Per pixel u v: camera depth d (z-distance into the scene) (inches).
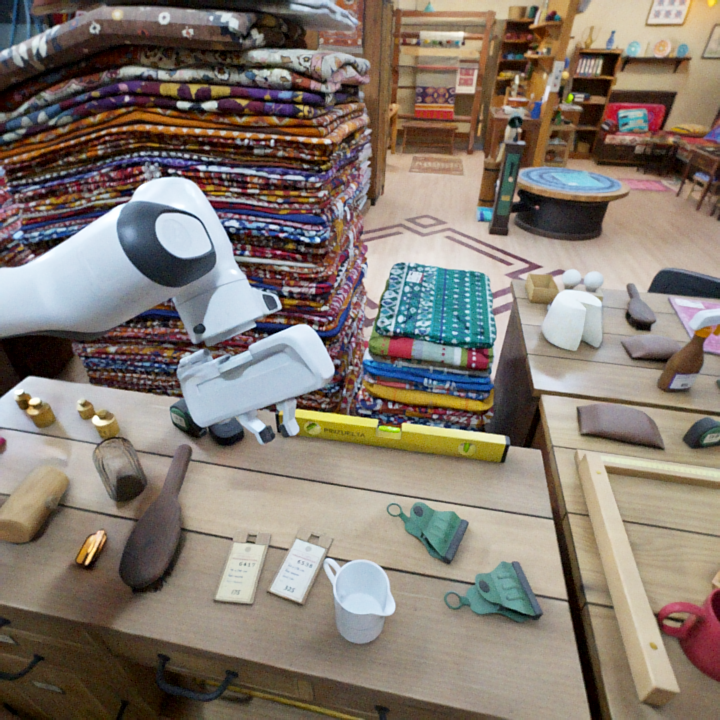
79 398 38.97
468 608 25.00
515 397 56.81
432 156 286.32
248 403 21.19
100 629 24.20
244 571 26.29
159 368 69.19
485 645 23.44
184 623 24.10
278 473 32.66
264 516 29.68
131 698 33.16
